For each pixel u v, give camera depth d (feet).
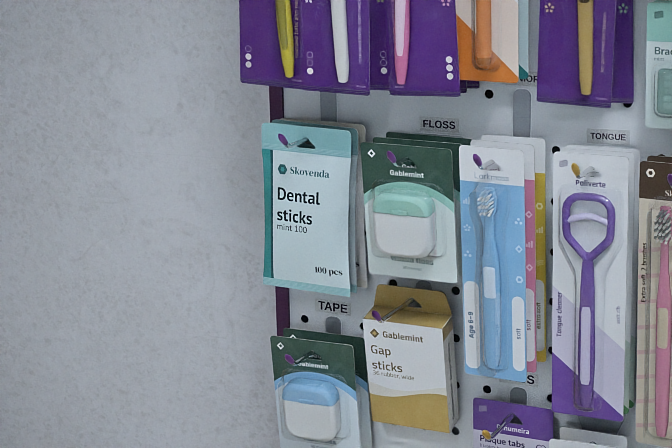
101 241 4.996
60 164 4.985
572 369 4.031
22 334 5.225
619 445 4.112
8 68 4.973
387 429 4.475
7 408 5.334
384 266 4.113
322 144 4.153
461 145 3.887
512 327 3.988
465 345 4.068
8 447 5.377
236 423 4.963
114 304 5.038
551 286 4.157
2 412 5.347
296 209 4.217
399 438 4.466
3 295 5.215
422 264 4.062
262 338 4.842
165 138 4.800
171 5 4.673
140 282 4.975
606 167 3.835
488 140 4.041
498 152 3.848
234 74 4.646
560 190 3.900
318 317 4.473
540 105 4.042
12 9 4.909
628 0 3.847
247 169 4.710
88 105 4.885
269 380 4.871
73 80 4.884
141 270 4.962
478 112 4.116
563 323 4.005
